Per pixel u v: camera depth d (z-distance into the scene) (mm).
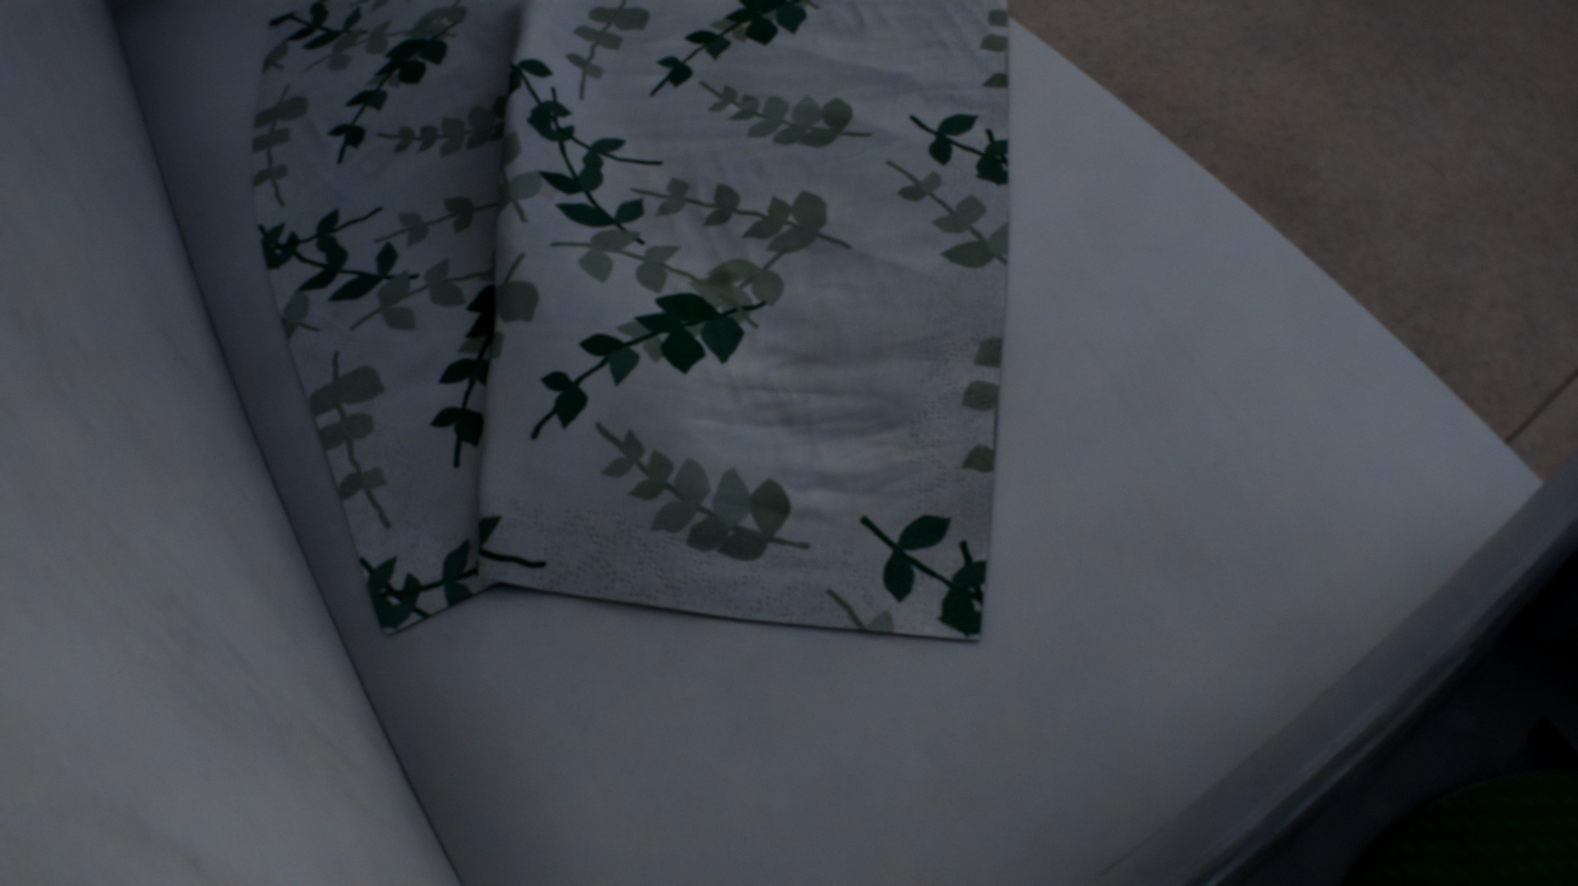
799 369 437
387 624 399
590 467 411
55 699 150
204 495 315
